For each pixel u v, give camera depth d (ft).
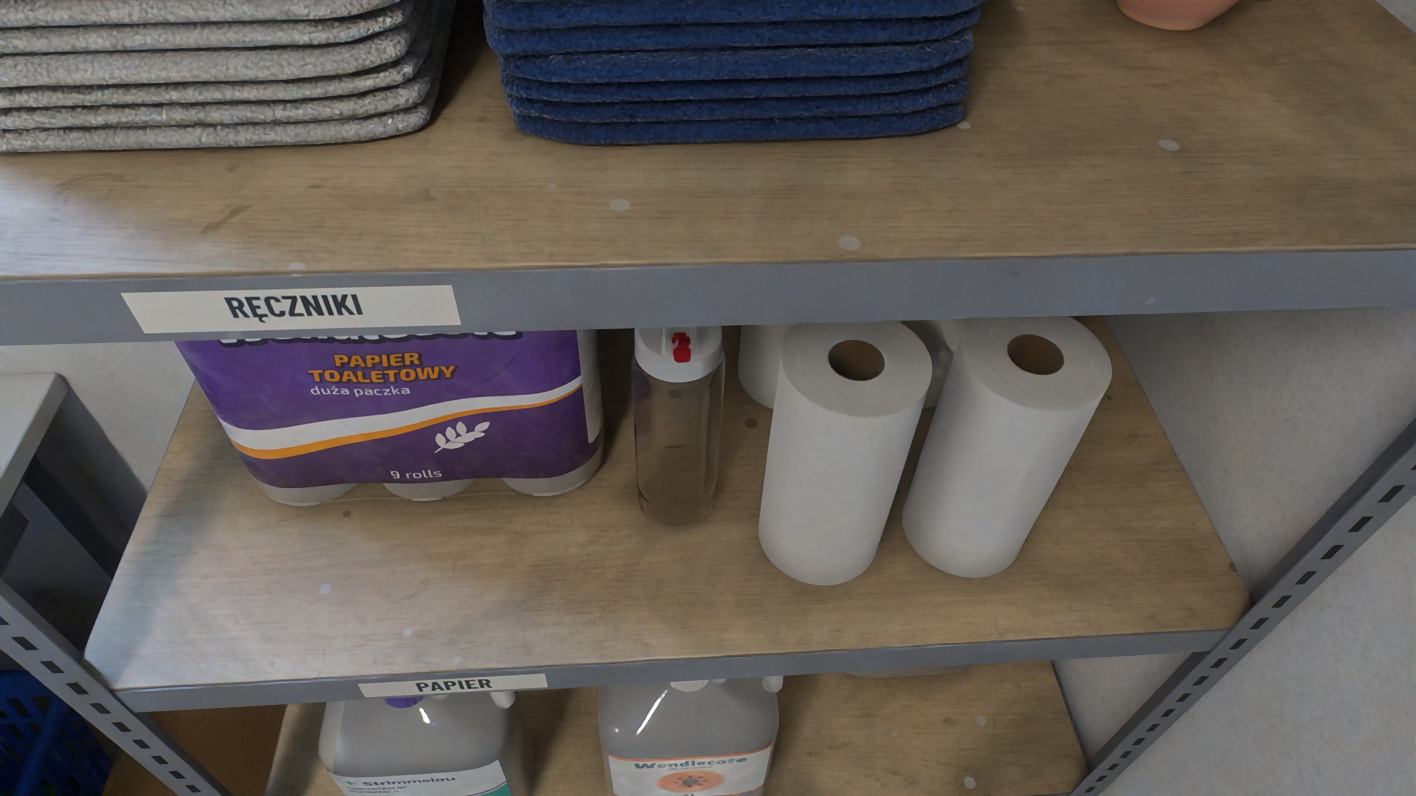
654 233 1.466
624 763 3.071
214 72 1.461
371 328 1.471
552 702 3.792
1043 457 2.235
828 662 2.540
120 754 3.932
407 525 2.713
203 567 2.597
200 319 1.426
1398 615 2.226
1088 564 2.703
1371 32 2.020
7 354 3.423
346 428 2.490
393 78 1.548
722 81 1.556
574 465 2.719
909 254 1.453
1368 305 1.608
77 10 1.397
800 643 2.504
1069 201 1.562
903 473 2.905
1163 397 3.201
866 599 2.601
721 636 2.510
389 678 2.412
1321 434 2.459
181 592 2.543
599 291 1.448
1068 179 1.605
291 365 2.295
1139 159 1.655
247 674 2.392
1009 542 2.539
